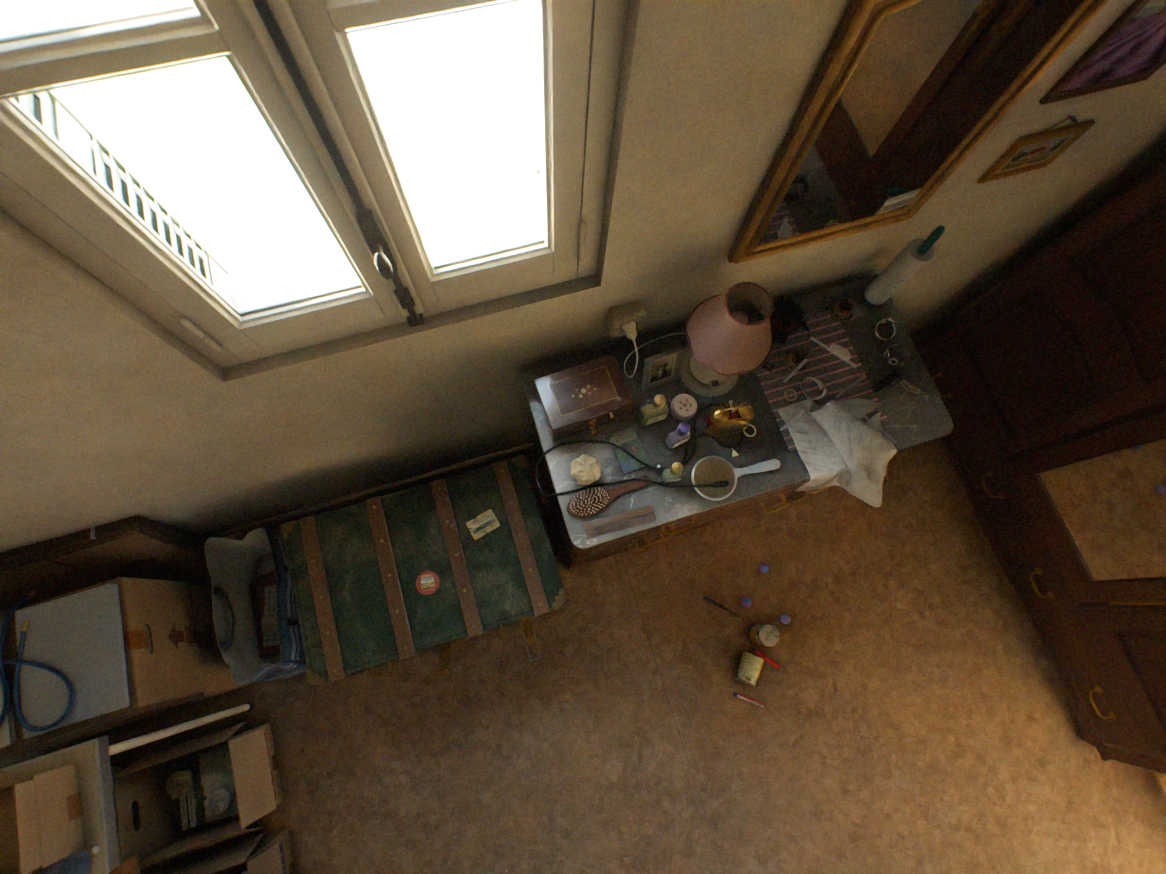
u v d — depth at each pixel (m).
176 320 0.992
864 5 0.741
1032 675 2.190
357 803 1.978
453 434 1.875
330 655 1.639
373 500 1.763
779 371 1.540
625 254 1.172
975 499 2.264
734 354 1.276
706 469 1.450
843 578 2.258
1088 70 1.049
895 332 1.578
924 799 2.058
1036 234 1.778
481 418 1.814
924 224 1.468
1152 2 0.928
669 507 1.430
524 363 1.522
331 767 2.005
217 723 2.026
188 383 1.130
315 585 1.689
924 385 1.550
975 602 2.255
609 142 0.908
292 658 1.787
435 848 1.953
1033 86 1.058
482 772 2.021
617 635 2.164
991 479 2.164
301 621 1.669
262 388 1.234
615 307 1.373
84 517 1.595
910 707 2.140
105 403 1.108
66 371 0.983
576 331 1.437
